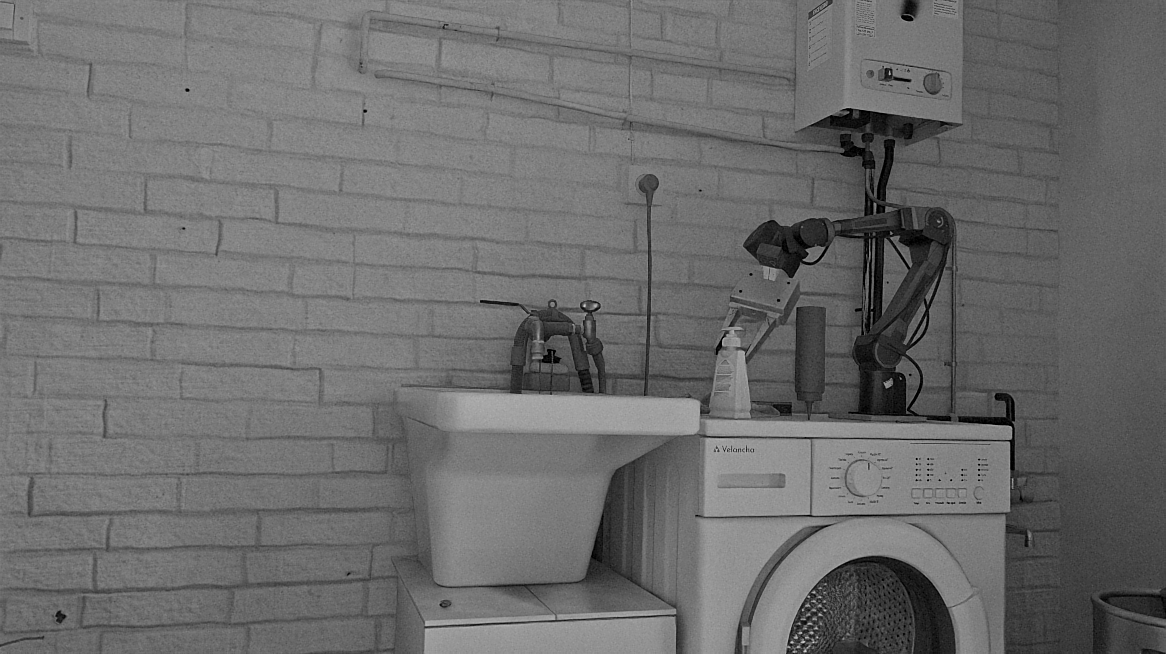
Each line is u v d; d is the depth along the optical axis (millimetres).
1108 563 2238
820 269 2209
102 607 1713
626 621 1468
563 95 2040
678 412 1348
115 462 1734
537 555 1623
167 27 1798
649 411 1335
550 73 2027
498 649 1404
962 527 1610
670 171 2103
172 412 1763
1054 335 2418
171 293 1776
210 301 1796
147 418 1749
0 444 1675
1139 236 2200
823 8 2106
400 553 1883
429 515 1580
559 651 1432
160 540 1747
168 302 1774
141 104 1778
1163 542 2100
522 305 1832
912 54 2058
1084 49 2385
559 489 1606
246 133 1833
